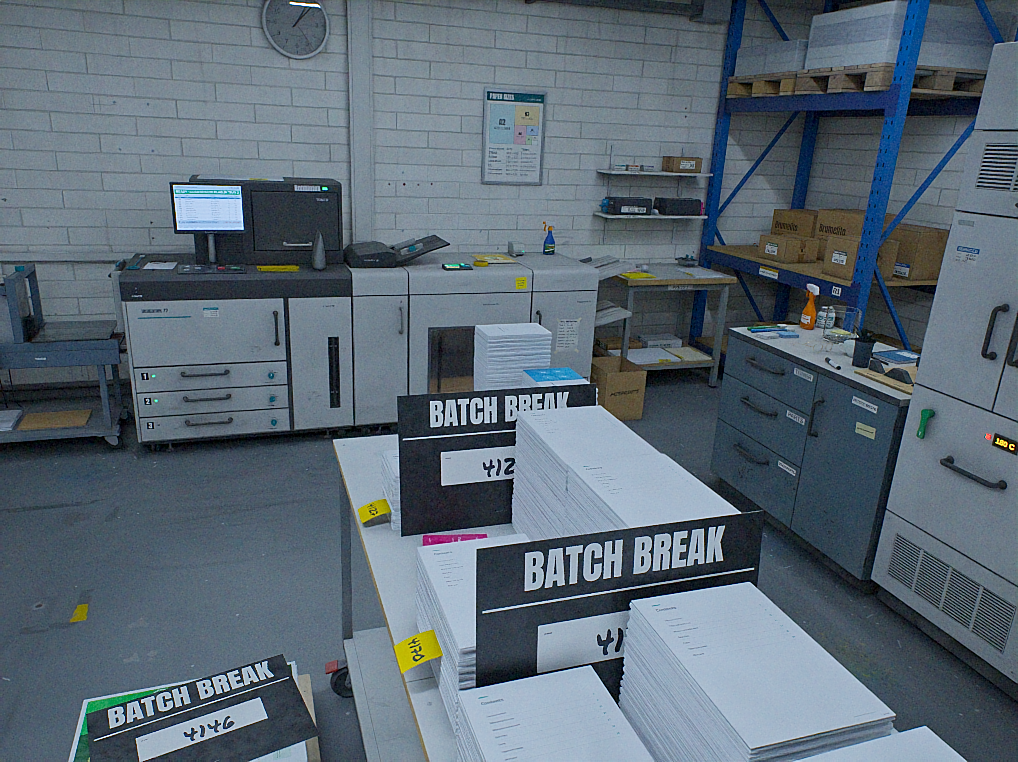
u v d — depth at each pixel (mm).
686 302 6238
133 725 1629
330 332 4260
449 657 1193
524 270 4535
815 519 3349
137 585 3018
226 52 4634
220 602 2933
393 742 2044
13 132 4424
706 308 6318
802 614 3026
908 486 2863
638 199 5569
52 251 4672
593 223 5754
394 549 1686
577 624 1160
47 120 4457
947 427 2689
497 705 1068
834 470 3220
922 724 2484
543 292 4600
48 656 2609
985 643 2606
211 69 4637
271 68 4738
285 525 3511
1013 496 2475
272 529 3471
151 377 4031
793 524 3488
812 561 3415
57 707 2390
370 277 4235
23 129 4435
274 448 4334
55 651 2634
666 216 5642
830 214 5311
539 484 1615
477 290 4460
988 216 2498
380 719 2121
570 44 5280
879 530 3060
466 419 1744
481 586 1091
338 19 4772
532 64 5239
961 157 4855
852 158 5700
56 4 4303
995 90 2453
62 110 4465
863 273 4456
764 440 3647
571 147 5512
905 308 5323
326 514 3626
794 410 3433
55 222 4629
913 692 2626
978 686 2674
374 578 1579
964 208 2577
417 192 5260
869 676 2693
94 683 2494
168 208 4798
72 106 4474
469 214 5428
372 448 2211
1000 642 2554
